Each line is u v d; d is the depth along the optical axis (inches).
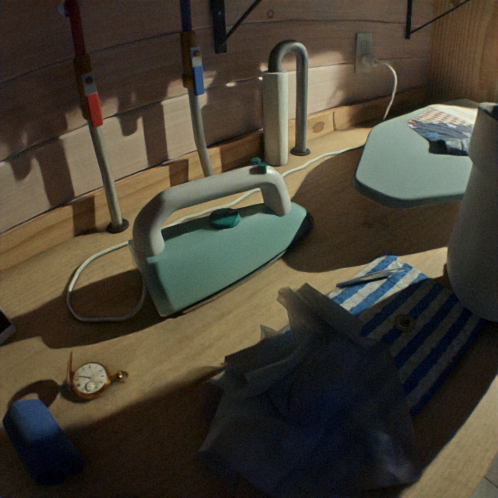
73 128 20.23
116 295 19.02
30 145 18.77
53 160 20.33
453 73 39.89
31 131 18.37
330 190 26.58
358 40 31.54
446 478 10.63
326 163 30.02
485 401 12.95
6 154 17.92
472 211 14.27
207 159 26.03
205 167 26.31
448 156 24.03
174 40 21.25
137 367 15.51
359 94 36.33
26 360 15.48
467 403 13.06
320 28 28.22
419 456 11.59
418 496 10.28
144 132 23.68
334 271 19.94
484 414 12.47
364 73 35.08
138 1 18.08
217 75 24.88
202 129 24.73
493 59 34.22
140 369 15.43
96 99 18.20
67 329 17.15
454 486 10.31
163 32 20.43
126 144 23.27
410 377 14.33
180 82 23.35
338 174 28.49
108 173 21.71
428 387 13.83
